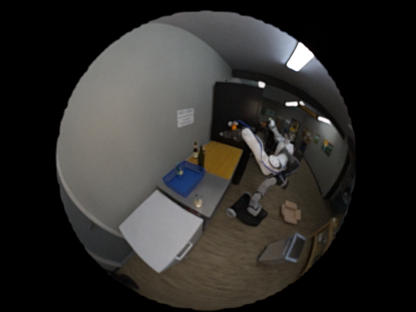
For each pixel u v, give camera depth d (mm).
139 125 555
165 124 798
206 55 684
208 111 1410
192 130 1230
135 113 477
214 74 1082
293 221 951
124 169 531
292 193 1684
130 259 372
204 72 880
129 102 386
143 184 756
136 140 578
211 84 1152
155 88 512
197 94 1004
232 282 326
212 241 1051
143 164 712
